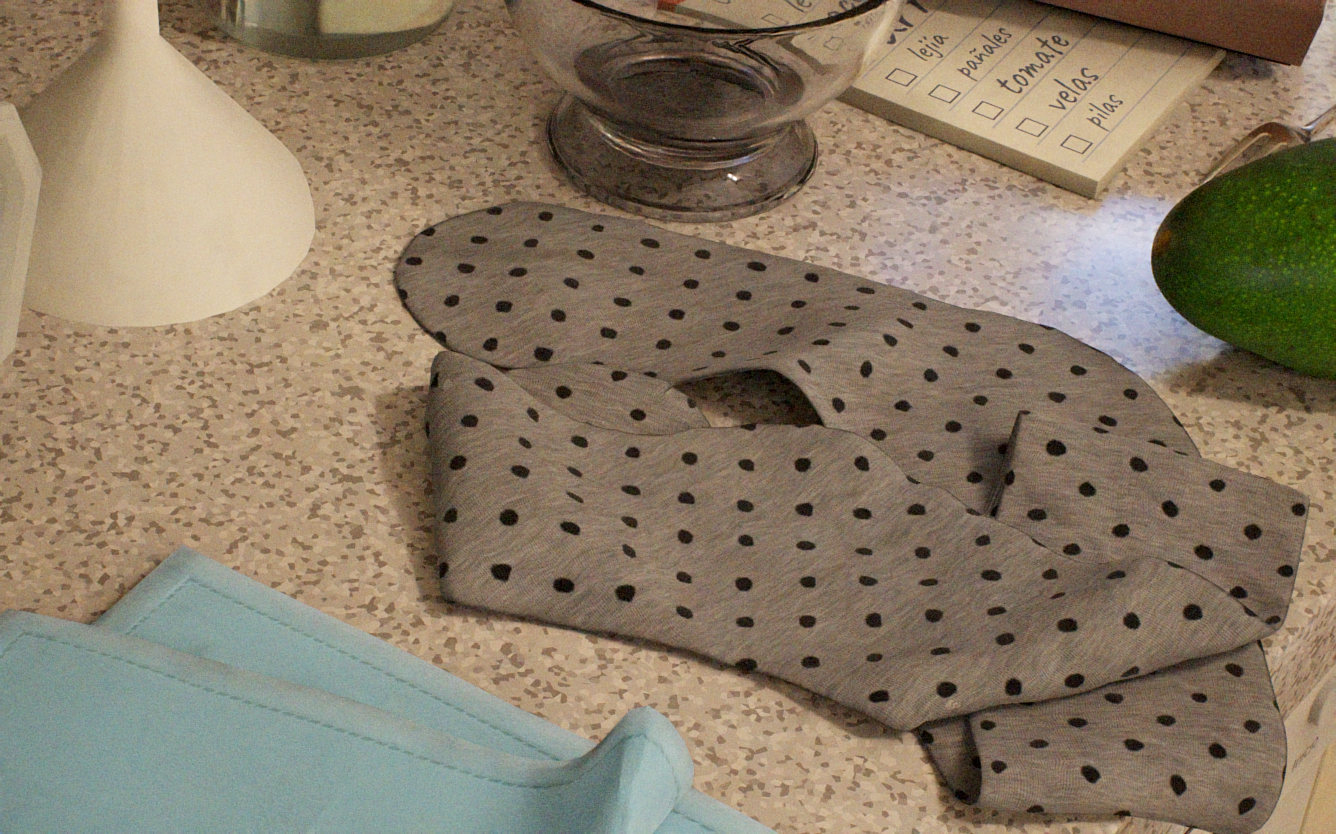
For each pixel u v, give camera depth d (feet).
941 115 3.110
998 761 2.392
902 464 2.706
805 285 2.894
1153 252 2.805
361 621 2.505
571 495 2.580
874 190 3.039
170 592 2.475
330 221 2.922
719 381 2.786
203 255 2.781
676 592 2.539
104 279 2.759
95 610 2.489
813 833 2.368
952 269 2.949
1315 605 2.621
